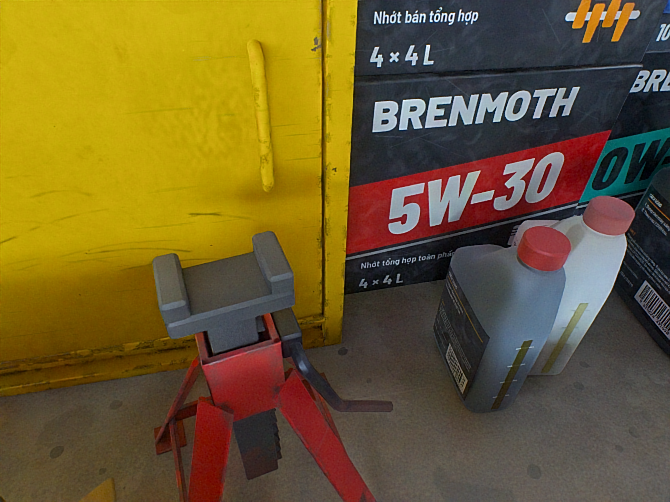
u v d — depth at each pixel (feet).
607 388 1.721
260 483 1.441
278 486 1.435
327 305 1.680
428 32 1.382
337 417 1.616
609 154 2.017
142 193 1.242
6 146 1.084
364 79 1.431
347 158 1.280
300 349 0.929
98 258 1.354
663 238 1.802
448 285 1.649
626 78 1.617
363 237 1.848
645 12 1.471
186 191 1.266
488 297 1.364
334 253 1.513
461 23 1.382
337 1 1.007
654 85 1.821
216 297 0.795
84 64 1.003
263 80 0.984
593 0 1.409
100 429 1.565
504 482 1.455
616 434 1.583
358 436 1.564
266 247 0.833
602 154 2.011
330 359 1.801
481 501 1.411
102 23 0.958
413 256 1.985
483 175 1.764
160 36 0.998
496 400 1.567
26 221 1.225
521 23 1.416
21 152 1.101
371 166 1.628
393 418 1.616
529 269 1.219
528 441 1.560
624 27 1.492
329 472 1.087
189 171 1.228
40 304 1.424
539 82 1.547
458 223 1.908
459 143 1.642
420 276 2.089
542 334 1.341
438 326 1.793
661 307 1.830
